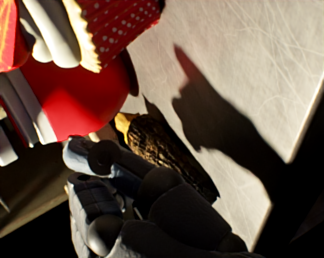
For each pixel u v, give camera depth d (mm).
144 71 333
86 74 344
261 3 171
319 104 174
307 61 163
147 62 317
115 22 239
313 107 175
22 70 346
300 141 196
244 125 233
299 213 309
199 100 269
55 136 362
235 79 217
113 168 250
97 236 235
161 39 274
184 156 334
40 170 700
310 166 234
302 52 163
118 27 240
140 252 226
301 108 181
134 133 347
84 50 241
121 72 361
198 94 265
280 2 161
